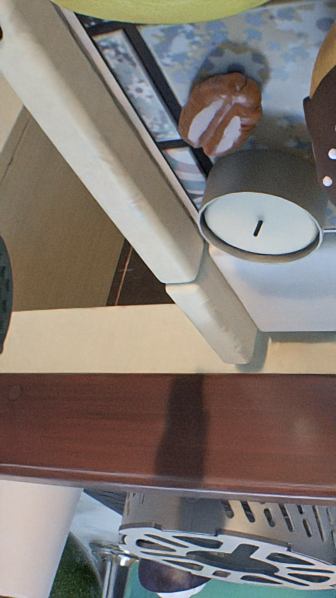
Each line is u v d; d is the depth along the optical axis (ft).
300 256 0.773
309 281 0.914
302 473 0.966
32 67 0.530
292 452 0.980
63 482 1.070
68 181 1.815
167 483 1.011
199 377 1.060
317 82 0.486
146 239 0.770
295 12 0.530
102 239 2.001
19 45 0.504
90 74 0.599
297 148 0.688
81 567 1.707
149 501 1.165
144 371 1.180
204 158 0.720
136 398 1.069
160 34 0.559
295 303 0.969
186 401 1.047
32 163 1.653
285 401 1.012
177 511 1.129
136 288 1.653
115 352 1.208
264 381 1.031
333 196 0.569
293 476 0.967
